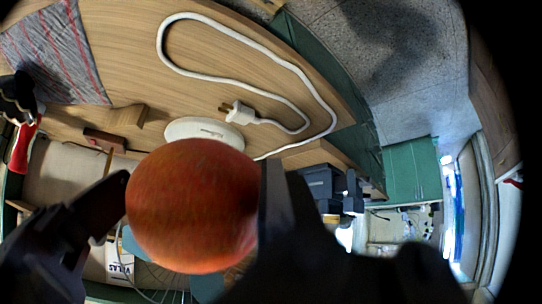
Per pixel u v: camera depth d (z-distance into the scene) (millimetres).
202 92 182
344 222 953
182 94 186
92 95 162
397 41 407
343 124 203
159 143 356
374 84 833
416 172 1165
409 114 934
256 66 136
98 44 85
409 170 1255
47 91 115
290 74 139
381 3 245
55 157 339
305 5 462
